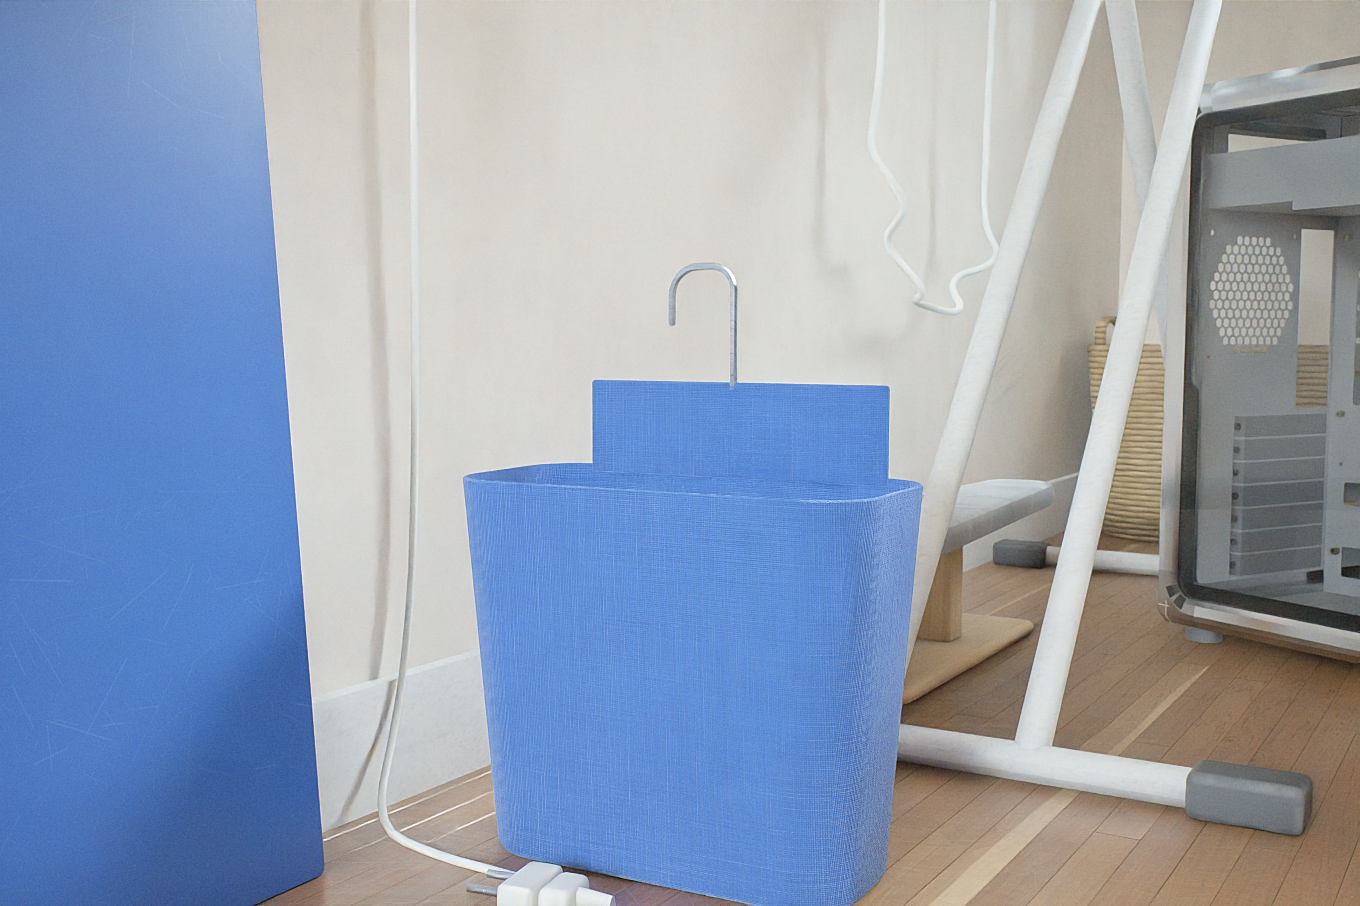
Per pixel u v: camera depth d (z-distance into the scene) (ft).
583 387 3.164
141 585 2.025
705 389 2.485
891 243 4.352
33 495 1.887
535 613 2.287
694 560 2.139
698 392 2.492
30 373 1.890
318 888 2.248
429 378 2.727
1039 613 4.461
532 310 2.993
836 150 4.219
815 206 4.116
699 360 3.592
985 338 3.403
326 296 2.488
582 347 3.154
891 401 4.659
